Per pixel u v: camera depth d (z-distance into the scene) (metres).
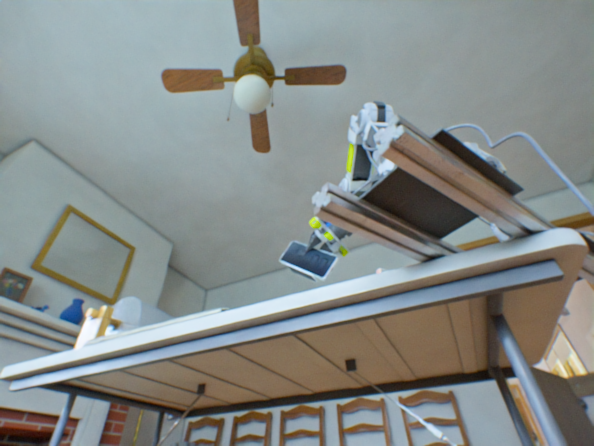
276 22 1.779
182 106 2.155
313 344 0.777
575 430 1.461
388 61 1.959
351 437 2.485
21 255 2.017
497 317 0.599
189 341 0.731
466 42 1.886
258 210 2.986
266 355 0.833
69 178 2.488
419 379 1.053
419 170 0.396
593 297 3.446
